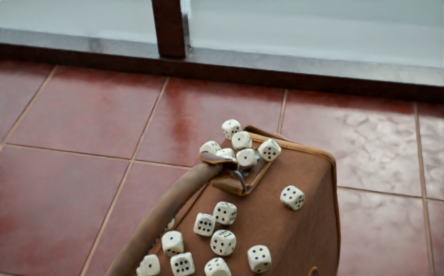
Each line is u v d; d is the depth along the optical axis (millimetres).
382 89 1041
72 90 1101
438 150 952
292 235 457
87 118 1037
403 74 1038
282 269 450
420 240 818
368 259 796
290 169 513
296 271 485
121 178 923
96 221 859
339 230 585
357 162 936
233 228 460
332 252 569
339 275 778
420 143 967
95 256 812
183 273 418
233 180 481
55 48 1132
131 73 1137
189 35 1102
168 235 444
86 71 1146
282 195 465
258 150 528
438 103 1039
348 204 870
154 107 1058
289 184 495
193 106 1055
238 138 518
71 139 997
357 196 882
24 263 808
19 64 1169
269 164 514
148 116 1037
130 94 1087
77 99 1079
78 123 1028
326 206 534
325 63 1070
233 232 457
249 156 494
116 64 1129
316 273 525
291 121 1016
